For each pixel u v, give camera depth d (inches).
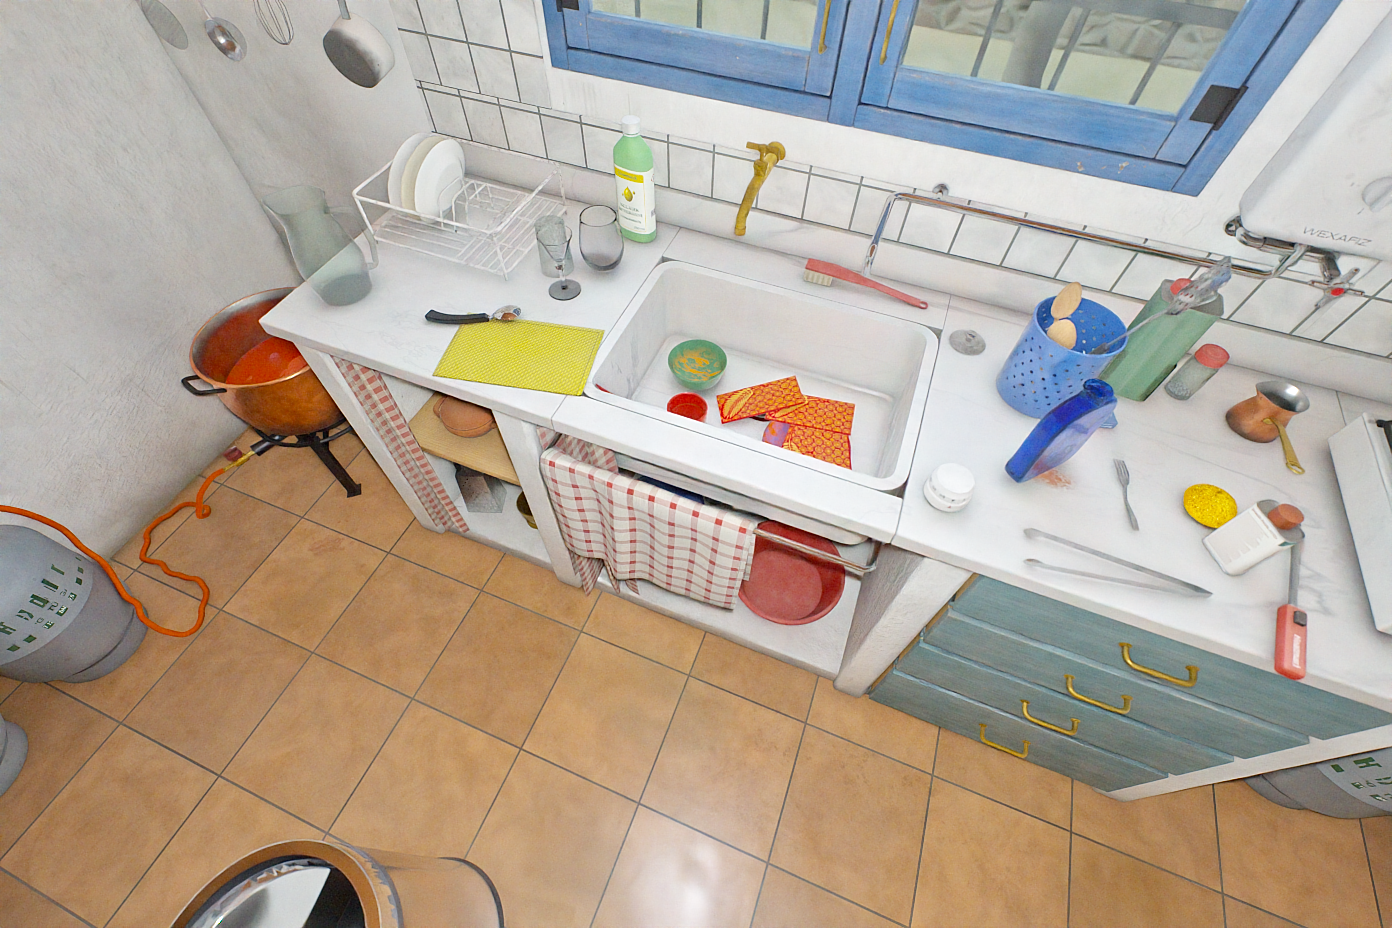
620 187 50.04
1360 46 31.60
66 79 56.38
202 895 33.20
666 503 41.45
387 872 36.61
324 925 33.53
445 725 62.90
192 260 71.38
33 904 53.96
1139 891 55.58
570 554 64.40
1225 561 35.84
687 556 46.28
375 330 46.76
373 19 51.39
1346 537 37.47
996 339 47.10
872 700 64.90
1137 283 44.34
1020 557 36.39
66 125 57.36
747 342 54.95
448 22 48.76
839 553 67.27
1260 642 33.60
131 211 64.28
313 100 60.63
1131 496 38.98
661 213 54.50
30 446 62.41
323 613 69.58
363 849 37.76
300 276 85.21
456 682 65.39
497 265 51.45
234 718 63.02
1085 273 45.17
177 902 54.18
